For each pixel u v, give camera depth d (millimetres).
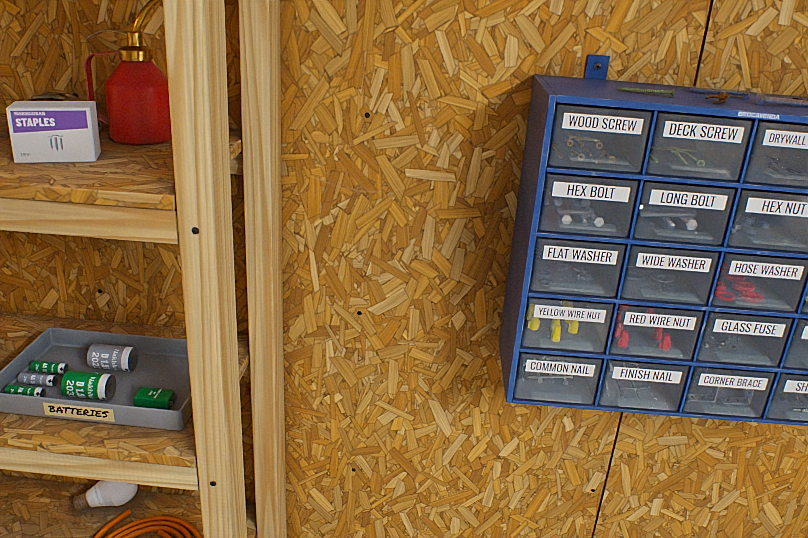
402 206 977
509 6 862
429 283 1022
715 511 1161
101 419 842
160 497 1203
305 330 1067
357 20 880
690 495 1150
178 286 1050
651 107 744
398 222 987
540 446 1127
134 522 1134
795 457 1107
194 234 685
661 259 814
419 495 1184
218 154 676
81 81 933
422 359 1075
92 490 1155
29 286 1067
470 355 1067
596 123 756
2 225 699
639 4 851
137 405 869
